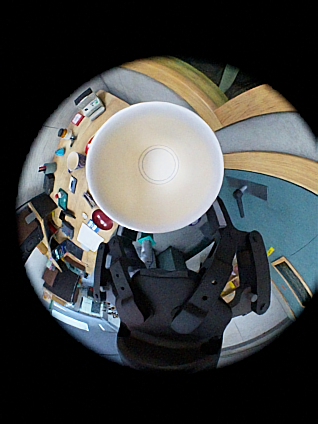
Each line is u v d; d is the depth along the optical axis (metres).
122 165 0.067
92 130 0.156
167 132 0.050
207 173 0.055
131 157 0.077
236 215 0.463
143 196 0.100
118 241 0.057
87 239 0.438
